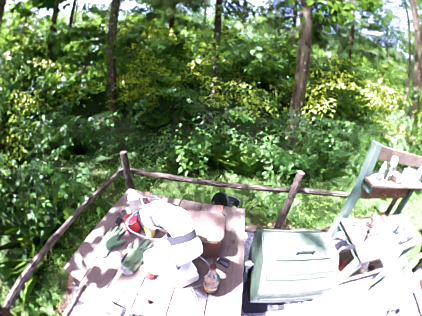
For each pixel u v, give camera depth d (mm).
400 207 906
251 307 1003
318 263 607
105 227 834
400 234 684
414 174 694
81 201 1386
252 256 897
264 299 601
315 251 655
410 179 713
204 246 708
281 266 622
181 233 389
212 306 525
